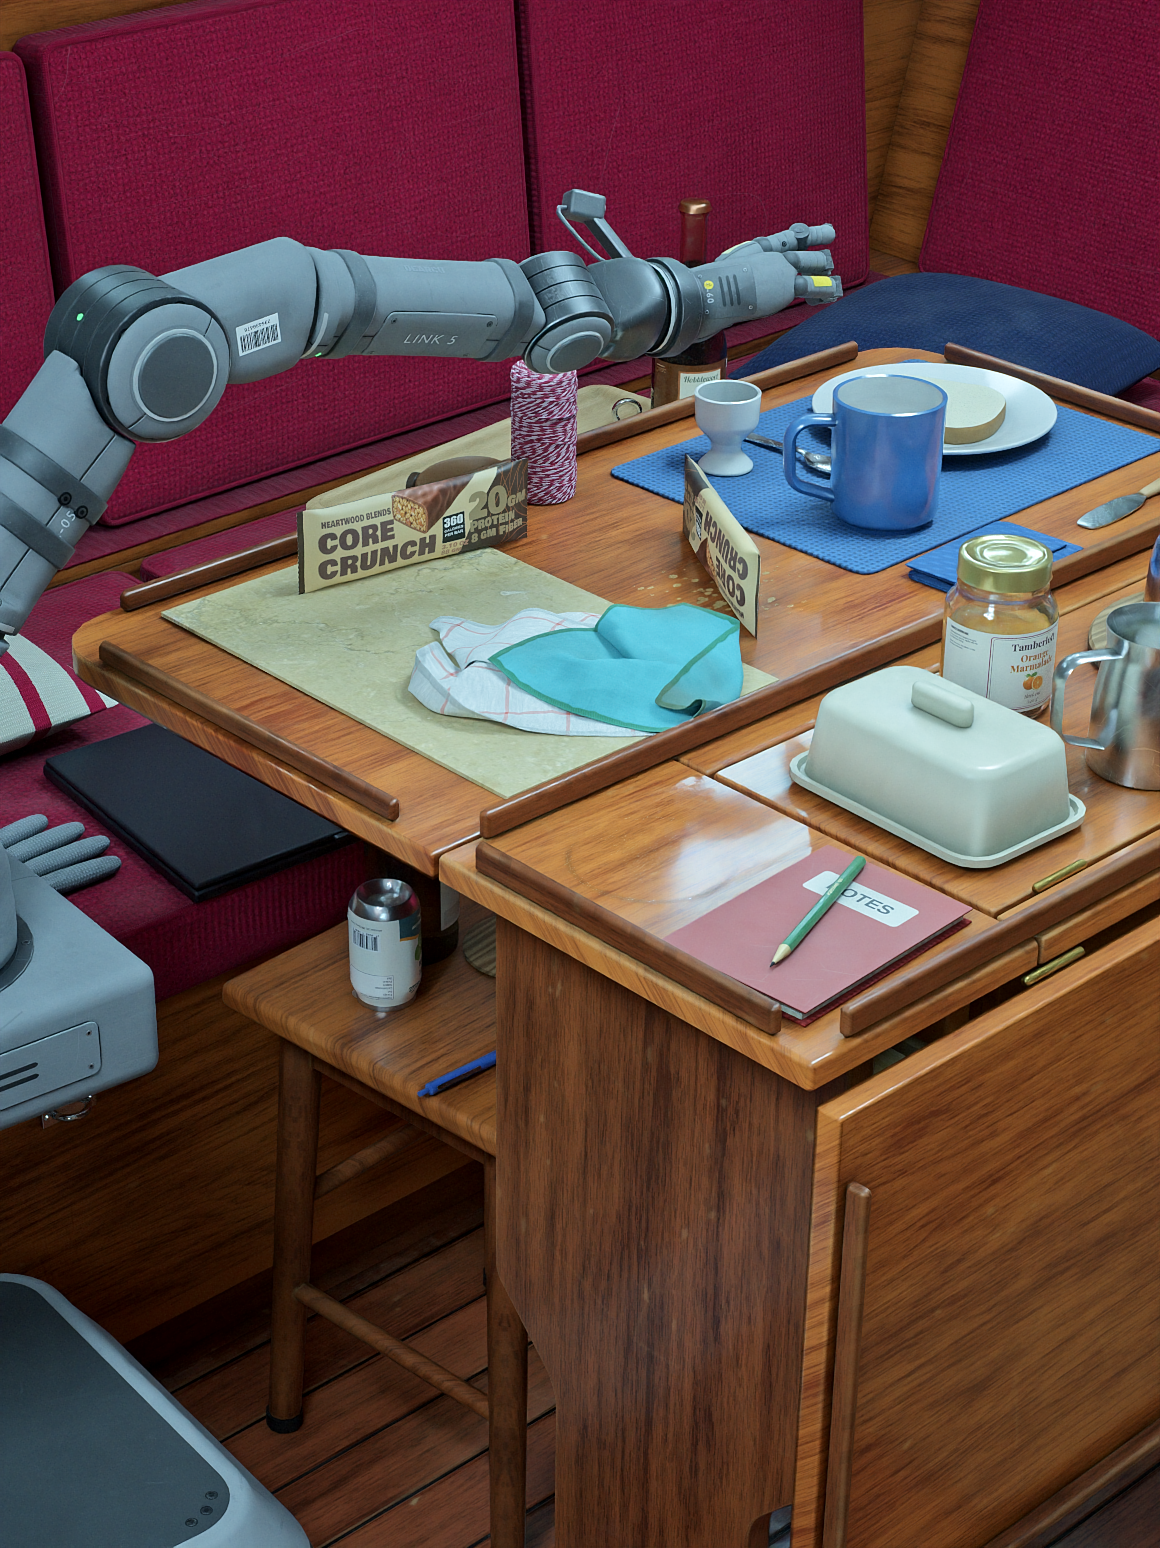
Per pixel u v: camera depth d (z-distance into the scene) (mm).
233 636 2023
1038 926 1695
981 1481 1831
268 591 2086
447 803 1830
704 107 3265
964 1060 1644
